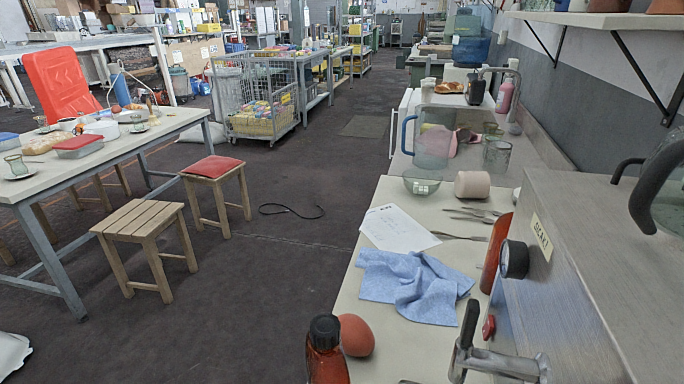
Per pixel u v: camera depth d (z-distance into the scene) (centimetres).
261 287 184.9
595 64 93.3
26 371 142.5
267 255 208.9
